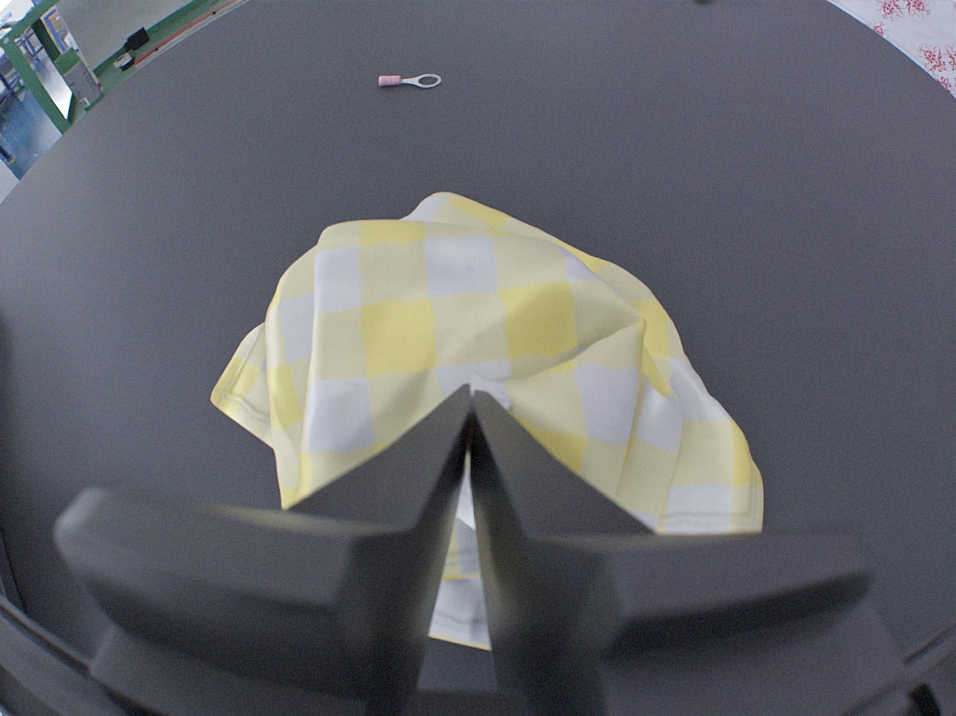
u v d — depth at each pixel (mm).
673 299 142
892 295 139
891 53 263
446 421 80
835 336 133
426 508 54
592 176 167
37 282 173
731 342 135
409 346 117
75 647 93
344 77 212
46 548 110
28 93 2828
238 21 287
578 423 96
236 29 277
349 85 207
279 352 129
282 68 227
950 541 93
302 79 216
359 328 117
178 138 207
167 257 165
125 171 202
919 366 125
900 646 81
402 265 121
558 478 62
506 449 71
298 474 113
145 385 140
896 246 150
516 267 120
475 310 118
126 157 209
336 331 116
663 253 150
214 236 167
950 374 121
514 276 120
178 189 185
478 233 127
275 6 290
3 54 2504
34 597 99
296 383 128
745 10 256
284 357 129
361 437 114
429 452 67
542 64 205
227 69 239
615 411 101
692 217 157
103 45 828
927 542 96
